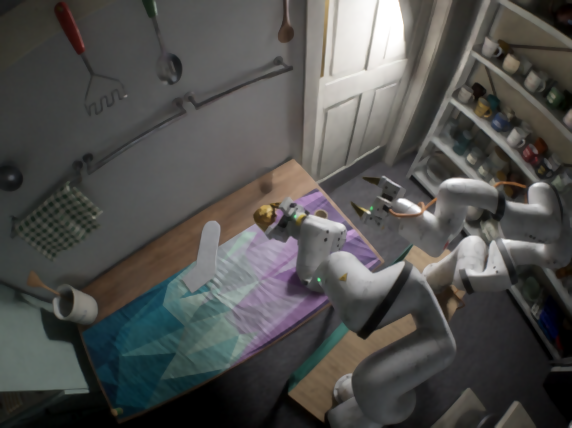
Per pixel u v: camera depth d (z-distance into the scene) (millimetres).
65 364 666
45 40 281
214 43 562
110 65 438
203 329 825
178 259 947
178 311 853
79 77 404
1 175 365
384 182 583
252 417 1254
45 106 386
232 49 607
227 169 981
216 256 952
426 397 1246
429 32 1062
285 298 877
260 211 792
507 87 1089
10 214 467
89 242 773
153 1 340
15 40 236
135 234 913
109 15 347
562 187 868
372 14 844
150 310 851
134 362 753
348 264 433
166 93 595
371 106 1406
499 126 1092
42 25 256
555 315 1226
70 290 768
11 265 555
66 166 532
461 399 1079
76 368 714
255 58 672
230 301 873
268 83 776
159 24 437
